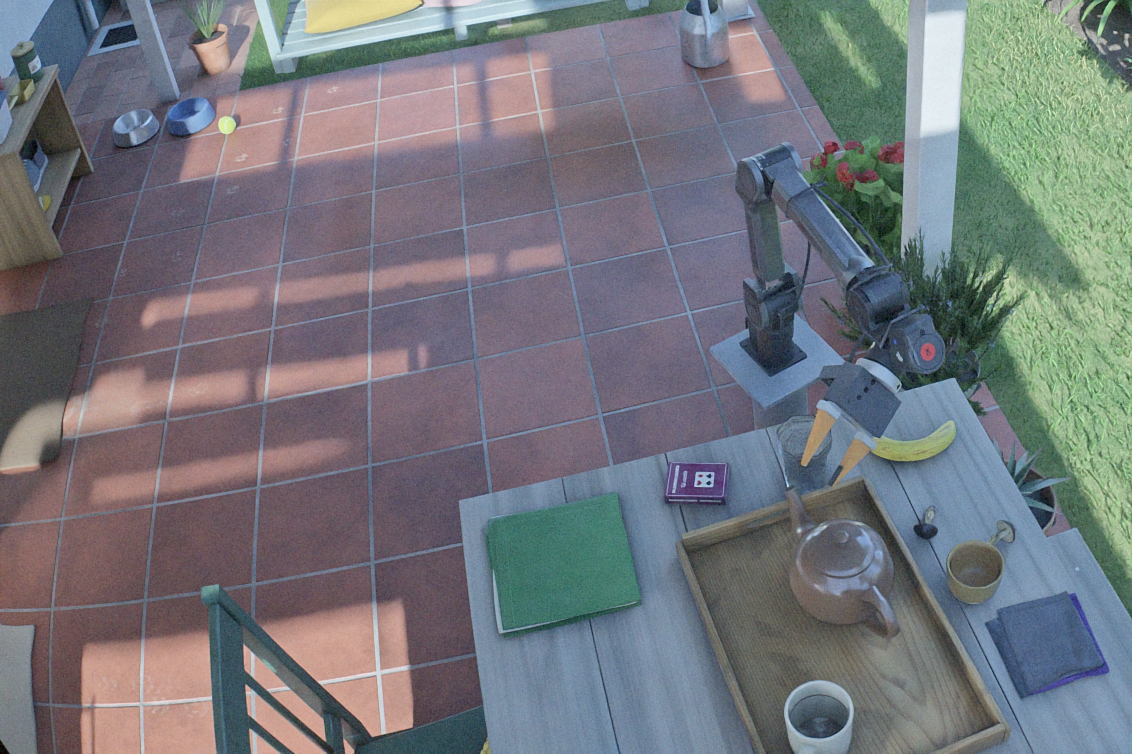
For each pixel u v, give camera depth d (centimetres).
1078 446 258.0
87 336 279.8
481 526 150.7
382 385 271.5
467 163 355.6
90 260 308.6
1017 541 150.1
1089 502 243.9
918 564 147.1
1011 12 443.5
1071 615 138.6
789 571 137.6
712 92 392.9
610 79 400.6
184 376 269.9
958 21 225.4
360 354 280.6
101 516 227.2
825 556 133.2
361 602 216.8
